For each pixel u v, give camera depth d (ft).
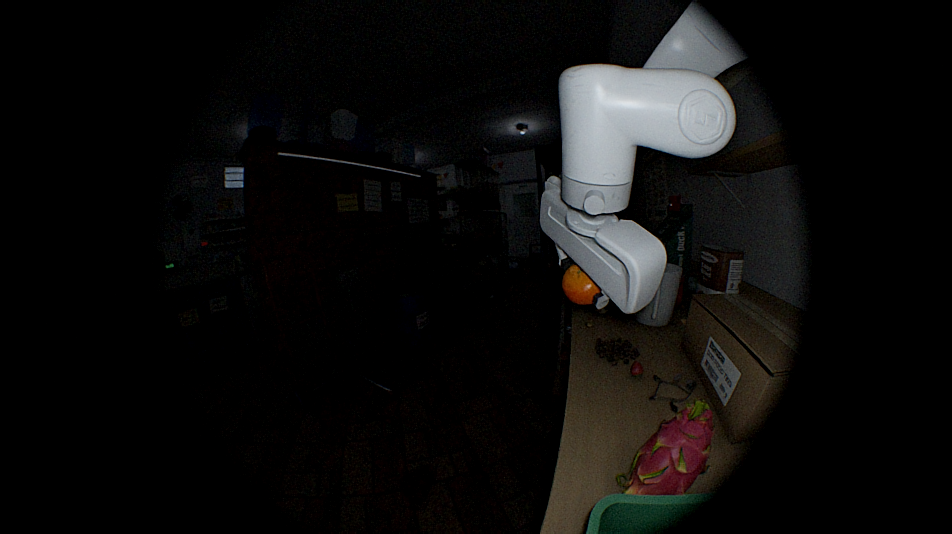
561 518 0.366
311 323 4.198
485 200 10.369
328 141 10.090
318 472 1.967
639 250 0.527
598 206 0.550
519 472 2.349
